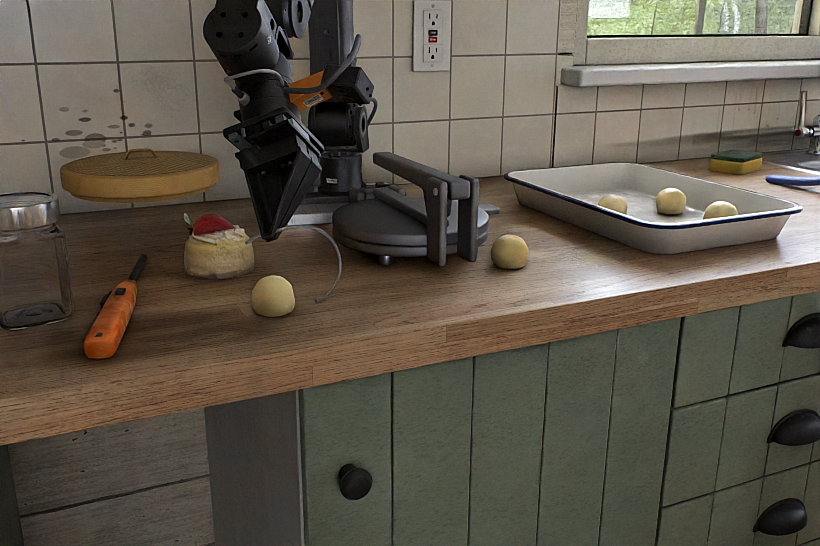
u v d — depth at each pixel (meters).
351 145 1.184
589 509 0.997
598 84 1.457
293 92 0.846
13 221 0.729
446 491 0.893
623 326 0.880
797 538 1.205
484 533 0.934
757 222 1.044
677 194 1.189
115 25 1.145
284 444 0.870
